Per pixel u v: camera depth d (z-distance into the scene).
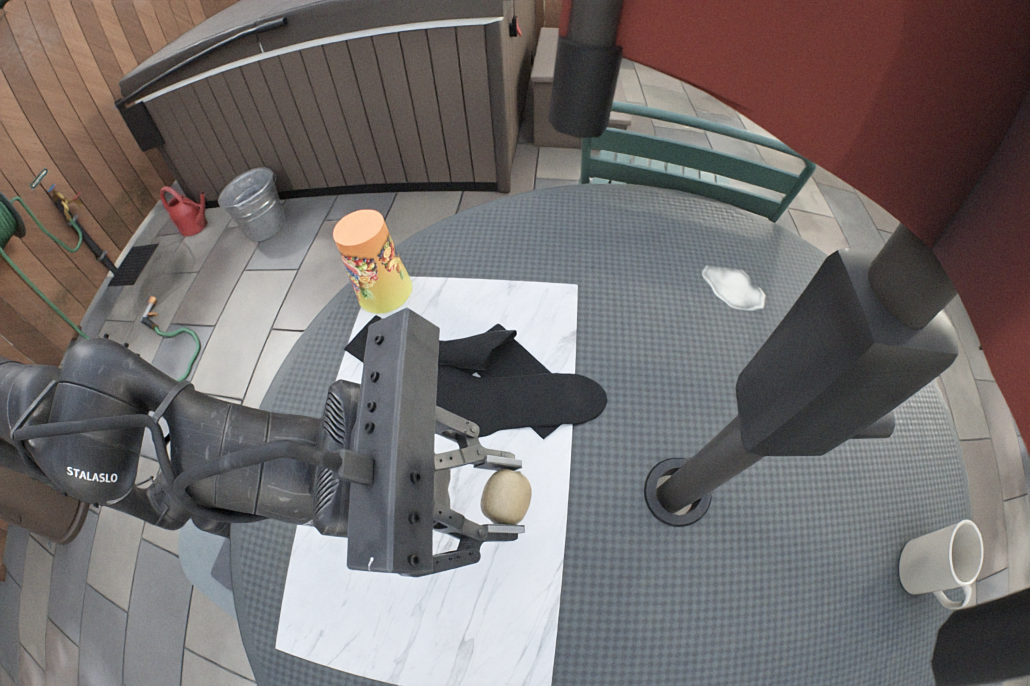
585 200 0.680
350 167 1.704
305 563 0.405
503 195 1.781
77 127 1.230
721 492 0.431
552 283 0.587
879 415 0.171
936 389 0.468
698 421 0.476
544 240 0.633
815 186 1.839
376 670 0.346
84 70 1.117
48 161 1.110
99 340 0.182
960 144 0.067
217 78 1.254
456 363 0.510
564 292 0.578
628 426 0.478
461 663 0.352
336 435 0.217
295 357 0.545
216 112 1.402
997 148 0.059
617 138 0.649
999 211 0.060
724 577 0.382
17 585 0.824
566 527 0.424
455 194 1.800
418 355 0.203
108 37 1.169
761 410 0.217
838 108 0.077
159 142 1.469
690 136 2.039
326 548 0.414
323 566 0.404
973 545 0.273
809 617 0.343
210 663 0.853
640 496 0.436
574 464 0.459
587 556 0.407
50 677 0.642
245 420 0.227
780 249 0.617
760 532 0.402
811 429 0.191
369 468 0.171
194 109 1.370
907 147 0.077
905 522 0.377
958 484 0.386
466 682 0.341
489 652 0.358
